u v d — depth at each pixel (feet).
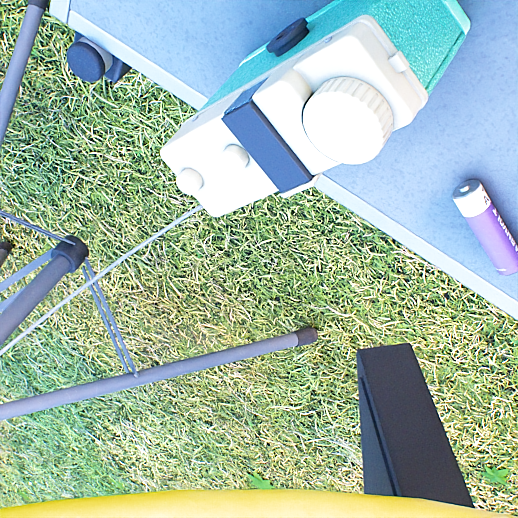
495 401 4.743
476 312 4.348
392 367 0.204
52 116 4.935
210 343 5.739
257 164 1.084
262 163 1.078
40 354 7.116
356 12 1.016
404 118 0.976
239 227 4.801
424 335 4.665
